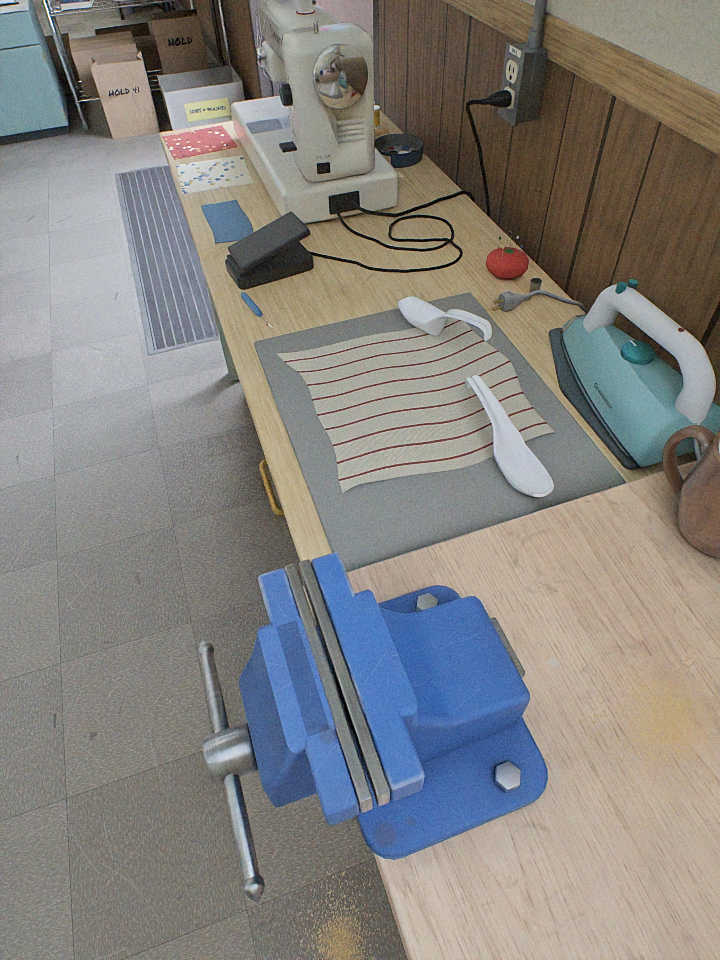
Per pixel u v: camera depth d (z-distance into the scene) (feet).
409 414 2.650
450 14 3.884
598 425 2.608
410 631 1.304
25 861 3.756
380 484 2.404
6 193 9.717
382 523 2.284
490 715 1.229
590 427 2.637
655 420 2.315
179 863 3.738
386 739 1.020
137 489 5.675
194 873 3.703
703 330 2.654
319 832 3.835
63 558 5.202
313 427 2.615
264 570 5.084
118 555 5.210
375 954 3.428
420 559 1.728
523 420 2.608
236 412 6.307
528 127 3.444
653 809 1.306
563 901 1.205
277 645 1.132
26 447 6.057
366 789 0.971
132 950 3.459
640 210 2.809
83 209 9.277
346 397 2.728
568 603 1.629
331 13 9.569
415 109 4.764
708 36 2.235
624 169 2.832
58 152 10.704
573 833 1.281
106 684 4.483
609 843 1.268
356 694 1.072
